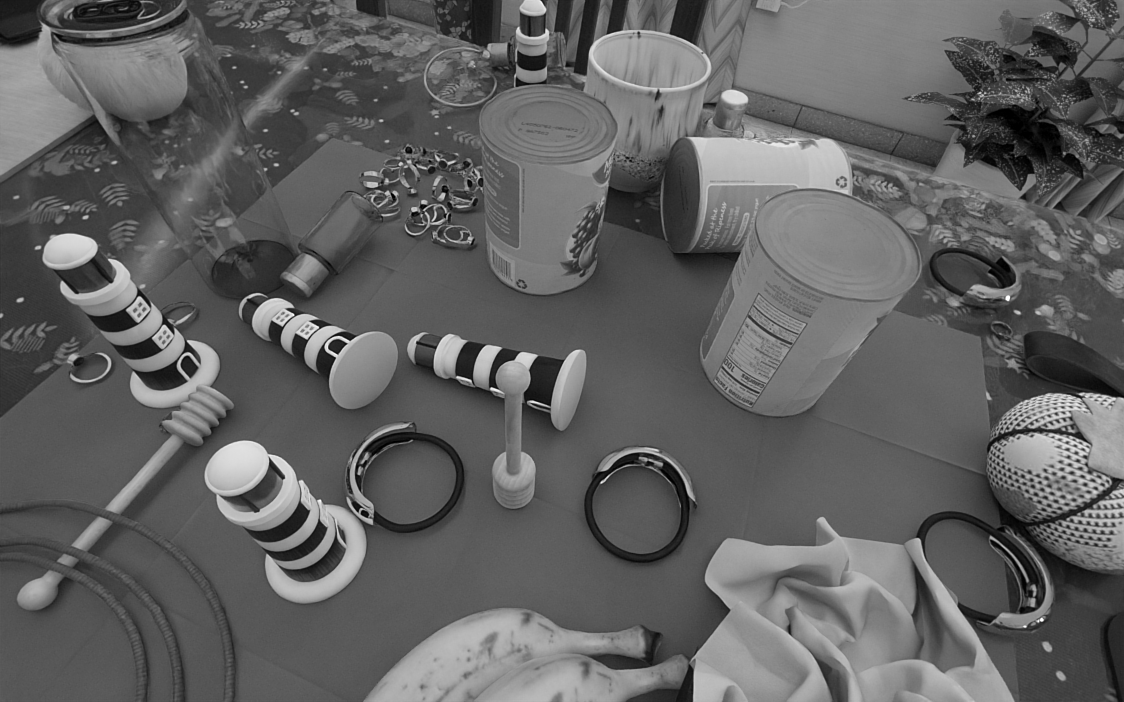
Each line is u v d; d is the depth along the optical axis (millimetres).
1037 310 384
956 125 1550
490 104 310
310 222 388
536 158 282
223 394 302
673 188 384
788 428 312
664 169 399
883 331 362
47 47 386
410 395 309
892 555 260
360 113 475
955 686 203
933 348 356
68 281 234
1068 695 241
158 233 372
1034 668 247
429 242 384
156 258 360
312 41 545
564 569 258
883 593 240
